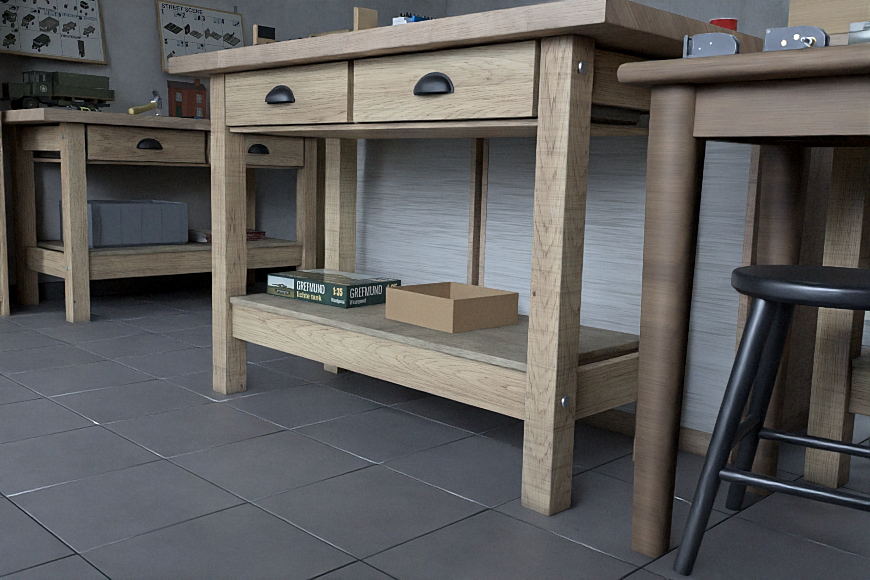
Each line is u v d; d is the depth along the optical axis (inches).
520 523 56.97
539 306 57.29
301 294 84.07
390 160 95.07
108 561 50.09
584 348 64.79
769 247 60.80
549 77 55.25
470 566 50.59
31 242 136.00
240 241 85.75
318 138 157.97
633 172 73.48
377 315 76.86
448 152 88.71
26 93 128.61
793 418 78.42
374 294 82.63
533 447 58.62
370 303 82.35
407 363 68.16
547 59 55.25
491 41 57.96
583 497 61.86
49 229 141.74
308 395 87.37
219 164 84.05
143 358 101.94
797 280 47.10
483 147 85.18
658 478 51.31
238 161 84.52
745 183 66.59
